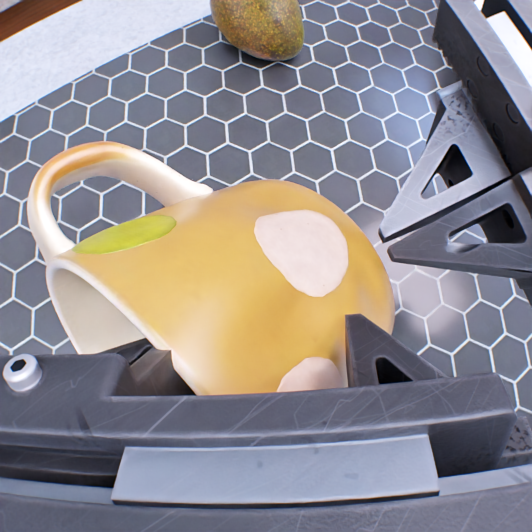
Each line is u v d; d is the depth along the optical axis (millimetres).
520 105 108
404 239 135
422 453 52
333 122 371
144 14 403
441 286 331
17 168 336
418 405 55
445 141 136
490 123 130
